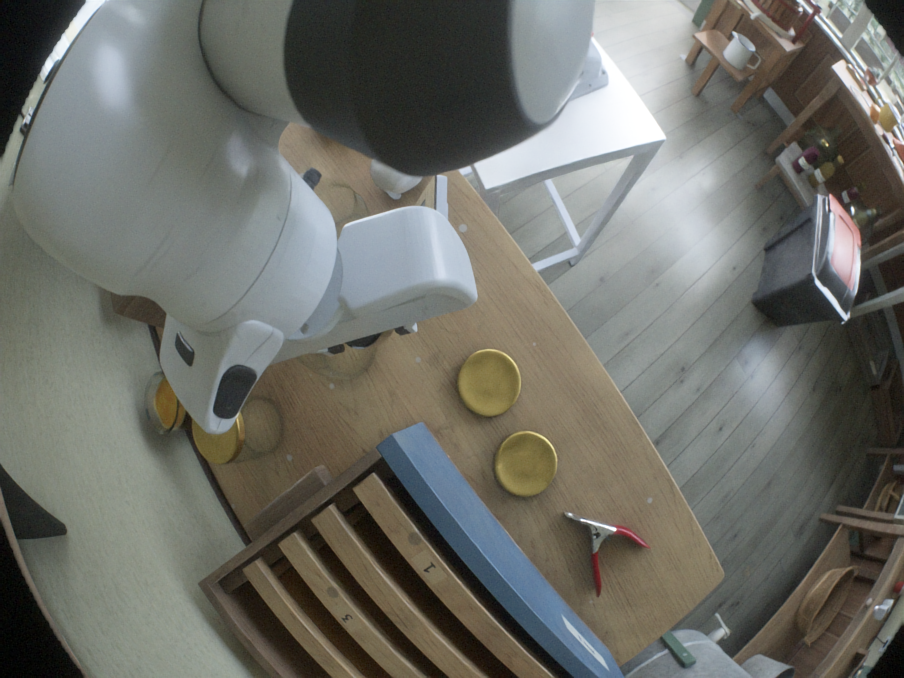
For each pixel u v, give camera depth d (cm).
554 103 9.0
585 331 133.8
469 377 50.6
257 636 29.3
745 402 130.1
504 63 6.6
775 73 126.3
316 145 56.9
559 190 141.1
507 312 53.0
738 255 138.5
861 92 70.5
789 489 124.3
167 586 27.3
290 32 6.2
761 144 147.8
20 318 17.8
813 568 99.5
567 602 47.3
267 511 33.4
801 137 126.7
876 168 98.4
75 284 33.1
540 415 51.1
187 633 24.9
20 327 17.6
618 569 48.0
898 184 69.3
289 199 14.2
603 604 47.2
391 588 29.4
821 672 44.2
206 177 9.4
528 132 9.2
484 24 5.8
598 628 46.6
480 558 29.8
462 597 29.3
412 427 41.3
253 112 11.9
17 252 17.2
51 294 26.3
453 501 34.3
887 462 101.3
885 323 135.3
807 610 88.5
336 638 31.0
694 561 47.8
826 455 125.8
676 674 58.8
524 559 45.0
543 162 60.6
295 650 32.7
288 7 5.9
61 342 26.9
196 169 8.9
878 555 80.5
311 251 16.2
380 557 31.9
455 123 7.9
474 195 55.3
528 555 48.5
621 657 45.6
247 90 9.1
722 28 143.9
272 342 16.8
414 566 29.7
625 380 131.5
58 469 19.1
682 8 163.7
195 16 6.8
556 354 52.2
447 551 33.2
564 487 49.8
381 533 36.0
